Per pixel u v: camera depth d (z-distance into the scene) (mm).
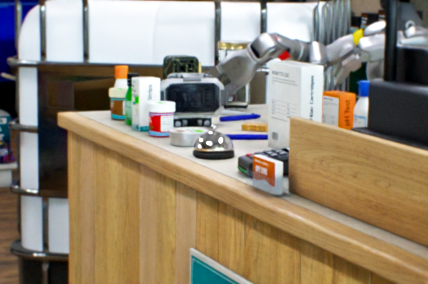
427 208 1682
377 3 5956
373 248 1681
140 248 2647
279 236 2000
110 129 2812
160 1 3956
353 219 1868
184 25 3820
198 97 2854
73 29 3892
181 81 2845
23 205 4053
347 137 1880
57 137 3911
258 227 2080
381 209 1796
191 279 2353
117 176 2767
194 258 2333
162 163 2417
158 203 2524
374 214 1816
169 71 3042
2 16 9360
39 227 4013
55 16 3918
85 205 3011
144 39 3841
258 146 2583
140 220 2638
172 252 2463
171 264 2471
